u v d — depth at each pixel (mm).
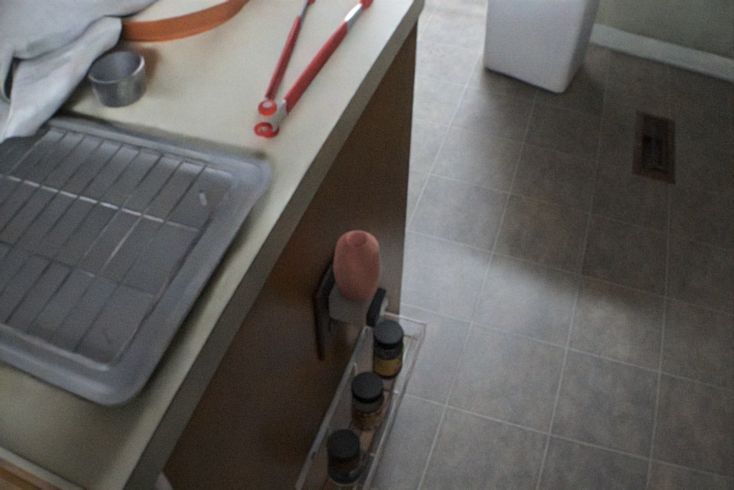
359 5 678
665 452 1322
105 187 522
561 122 2057
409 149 926
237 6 671
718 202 1831
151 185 523
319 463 876
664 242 1723
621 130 2040
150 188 520
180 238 485
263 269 500
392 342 873
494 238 1728
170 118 583
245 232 492
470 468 1313
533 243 1717
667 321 1551
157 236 486
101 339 425
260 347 539
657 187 1867
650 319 1556
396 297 1138
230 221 495
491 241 1721
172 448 415
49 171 535
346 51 654
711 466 1294
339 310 678
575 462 1316
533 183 1868
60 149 554
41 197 514
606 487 1276
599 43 2365
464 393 1429
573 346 1507
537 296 1604
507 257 1686
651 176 1895
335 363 817
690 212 1801
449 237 1729
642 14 2239
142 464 378
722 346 1499
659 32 2263
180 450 430
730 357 1477
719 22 2142
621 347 1503
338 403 896
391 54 698
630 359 1481
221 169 506
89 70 582
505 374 1460
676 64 2304
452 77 2208
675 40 2261
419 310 1576
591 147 1979
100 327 431
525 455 1330
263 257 493
